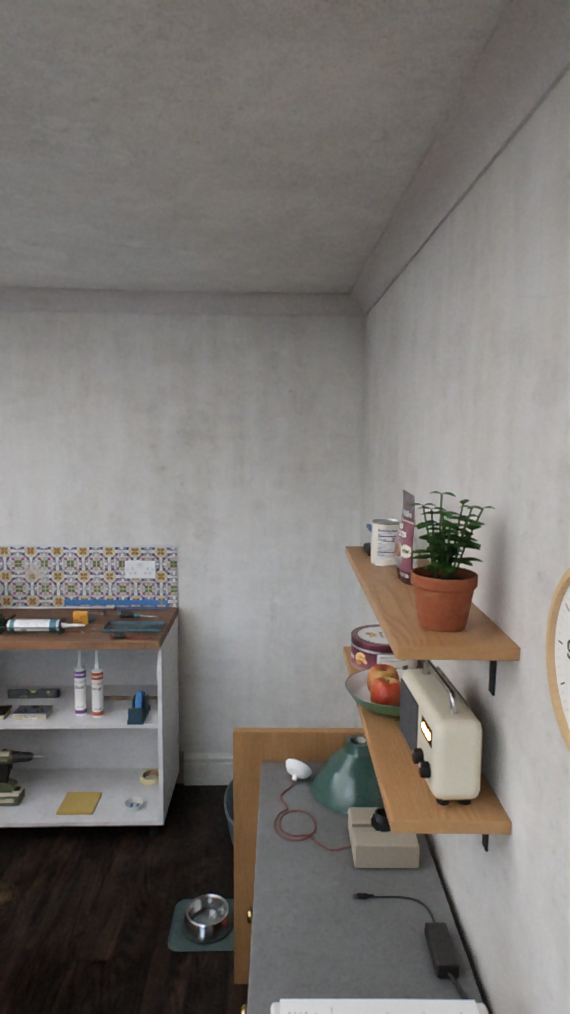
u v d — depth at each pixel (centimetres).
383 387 247.5
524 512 104.6
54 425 307.1
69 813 290.2
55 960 226.8
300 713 328.5
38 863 274.2
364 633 179.9
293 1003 101.3
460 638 109.5
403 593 137.4
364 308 296.2
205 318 301.3
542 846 97.7
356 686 157.6
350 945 131.3
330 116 124.0
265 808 175.6
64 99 119.4
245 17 94.7
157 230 199.1
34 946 232.6
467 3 91.5
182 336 302.3
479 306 129.4
